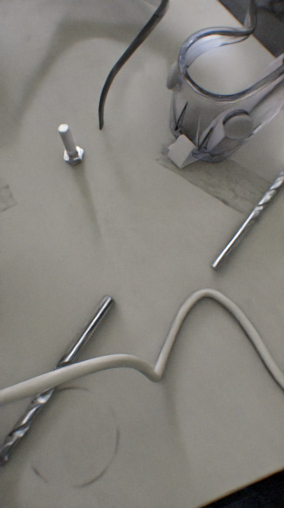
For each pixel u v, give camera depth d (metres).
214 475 0.353
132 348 0.390
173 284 0.406
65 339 0.396
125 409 0.374
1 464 0.362
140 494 0.353
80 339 0.385
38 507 0.355
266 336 0.385
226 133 0.414
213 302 0.398
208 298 0.399
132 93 0.476
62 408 0.378
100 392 0.380
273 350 0.381
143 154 0.451
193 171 0.441
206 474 0.354
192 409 0.370
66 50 0.501
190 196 0.433
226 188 0.433
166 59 0.487
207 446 0.361
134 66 0.487
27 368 0.390
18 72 0.495
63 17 0.517
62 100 0.479
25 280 0.417
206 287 0.403
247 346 0.384
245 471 0.353
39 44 0.506
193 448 0.361
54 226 0.432
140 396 0.376
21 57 0.502
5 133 0.471
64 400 0.380
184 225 0.423
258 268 0.405
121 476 0.358
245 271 0.405
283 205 0.423
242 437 0.361
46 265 0.420
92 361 0.251
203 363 0.382
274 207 0.423
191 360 0.383
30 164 0.456
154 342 0.390
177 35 0.497
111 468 0.360
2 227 0.436
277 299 0.395
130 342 0.392
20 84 0.490
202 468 0.356
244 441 0.360
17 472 0.364
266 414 0.365
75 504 0.354
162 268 0.411
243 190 0.431
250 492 0.925
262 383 0.373
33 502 0.356
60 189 0.445
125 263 0.415
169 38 0.496
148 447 0.363
